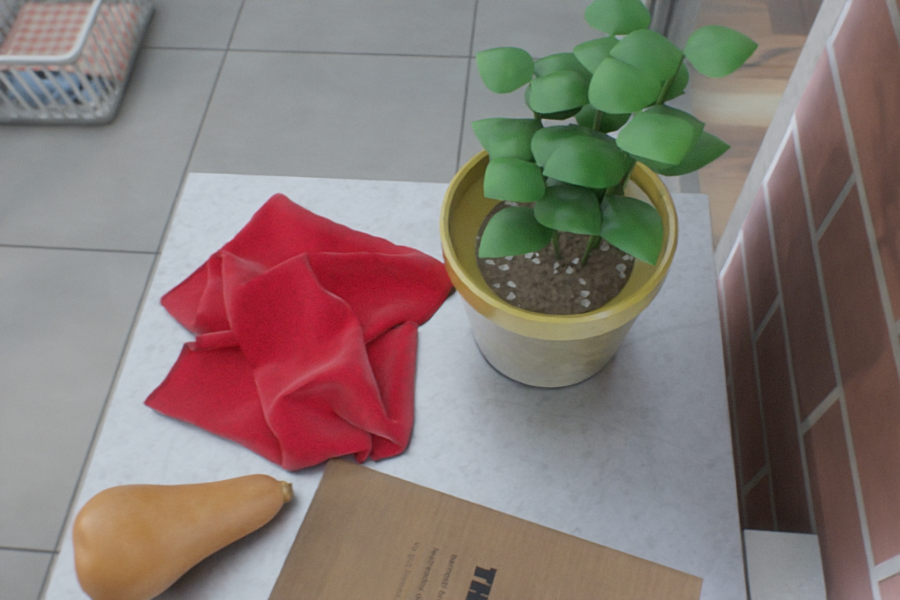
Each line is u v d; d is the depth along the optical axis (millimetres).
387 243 575
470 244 466
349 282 557
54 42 1801
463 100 1774
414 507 475
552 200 376
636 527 468
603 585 448
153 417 516
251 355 526
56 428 1399
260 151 1719
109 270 1571
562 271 455
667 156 303
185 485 452
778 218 592
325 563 460
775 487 567
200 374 529
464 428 504
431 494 478
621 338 473
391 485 482
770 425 585
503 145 378
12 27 1862
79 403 1423
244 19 1945
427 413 510
